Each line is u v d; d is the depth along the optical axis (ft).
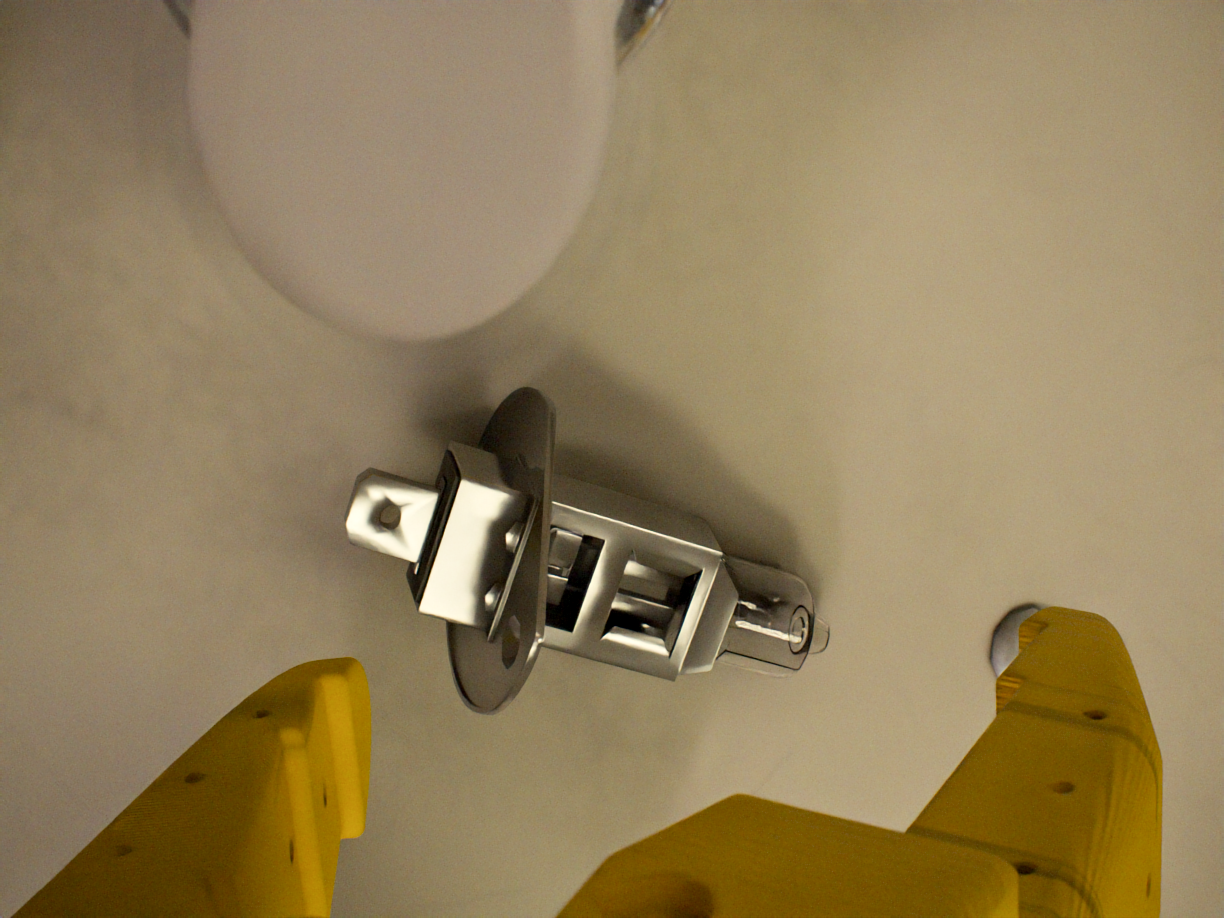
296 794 0.522
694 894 0.334
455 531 0.625
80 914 0.443
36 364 0.654
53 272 0.644
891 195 0.656
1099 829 0.434
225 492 0.673
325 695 0.551
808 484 0.688
